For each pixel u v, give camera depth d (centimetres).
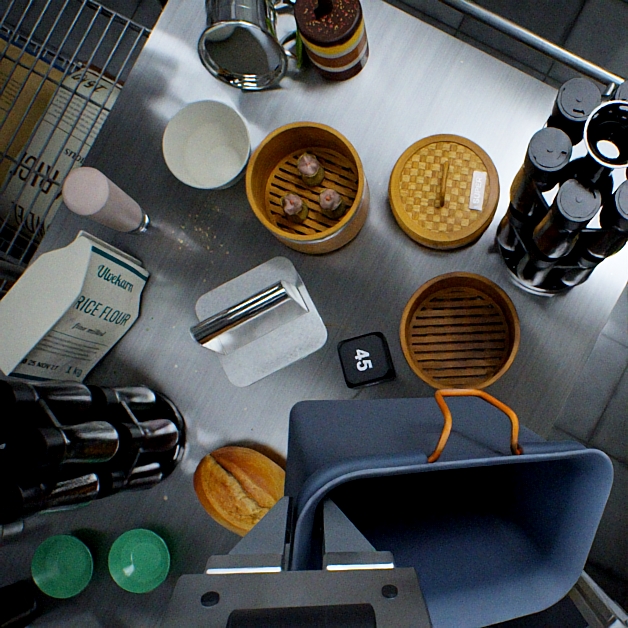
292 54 67.9
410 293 69.8
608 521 147.4
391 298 69.8
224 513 61.7
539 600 36.8
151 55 71.4
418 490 44.1
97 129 109.7
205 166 70.2
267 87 70.4
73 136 109.7
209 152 70.3
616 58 150.6
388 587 19.2
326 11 62.7
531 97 70.1
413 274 69.8
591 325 69.1
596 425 148.1
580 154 47.1
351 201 69.1
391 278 69.9
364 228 70.1
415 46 70.6
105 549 69.8
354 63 68.3
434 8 152.2
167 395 70.1
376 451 30.4
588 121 42.4
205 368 70.1
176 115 65.3
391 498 42.4
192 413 70.0
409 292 69.8
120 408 59.9
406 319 63.3
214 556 20.5
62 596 67.7
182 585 18.2
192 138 68.4
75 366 66.9
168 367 70.2
